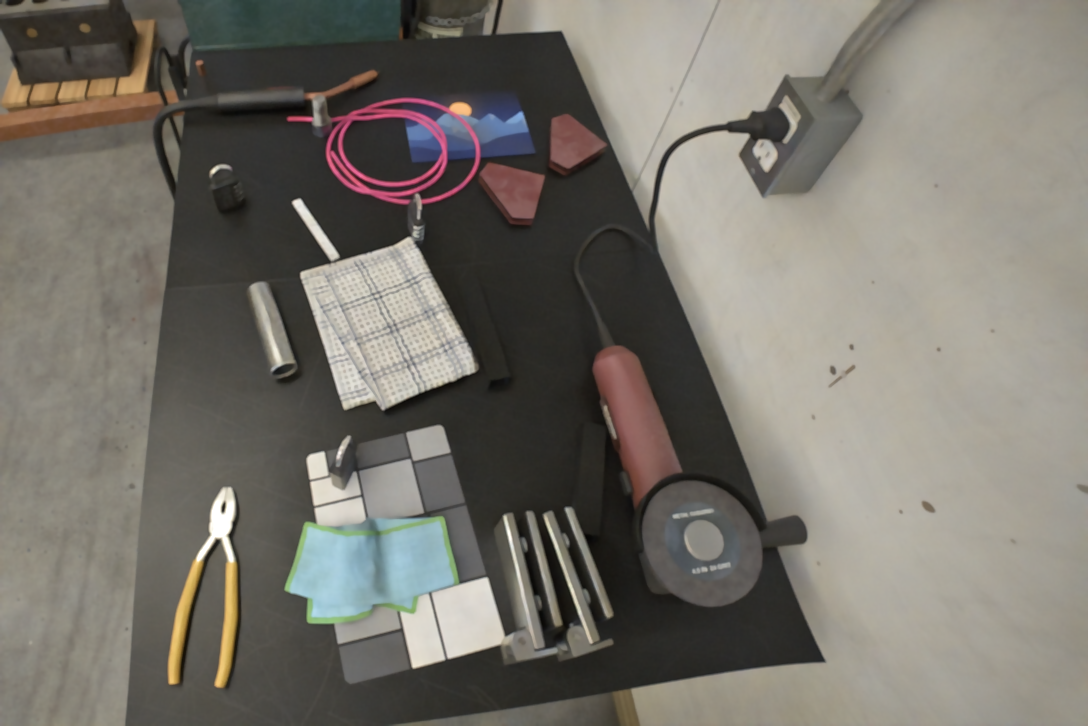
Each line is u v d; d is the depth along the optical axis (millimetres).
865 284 572
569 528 627
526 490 701
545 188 956
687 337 812
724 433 739
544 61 1129
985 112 455
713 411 755
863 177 564
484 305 807
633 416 694
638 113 1000
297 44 1322
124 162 2151
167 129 2244
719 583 561
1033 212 435
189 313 825
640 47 974
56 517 1489
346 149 999
